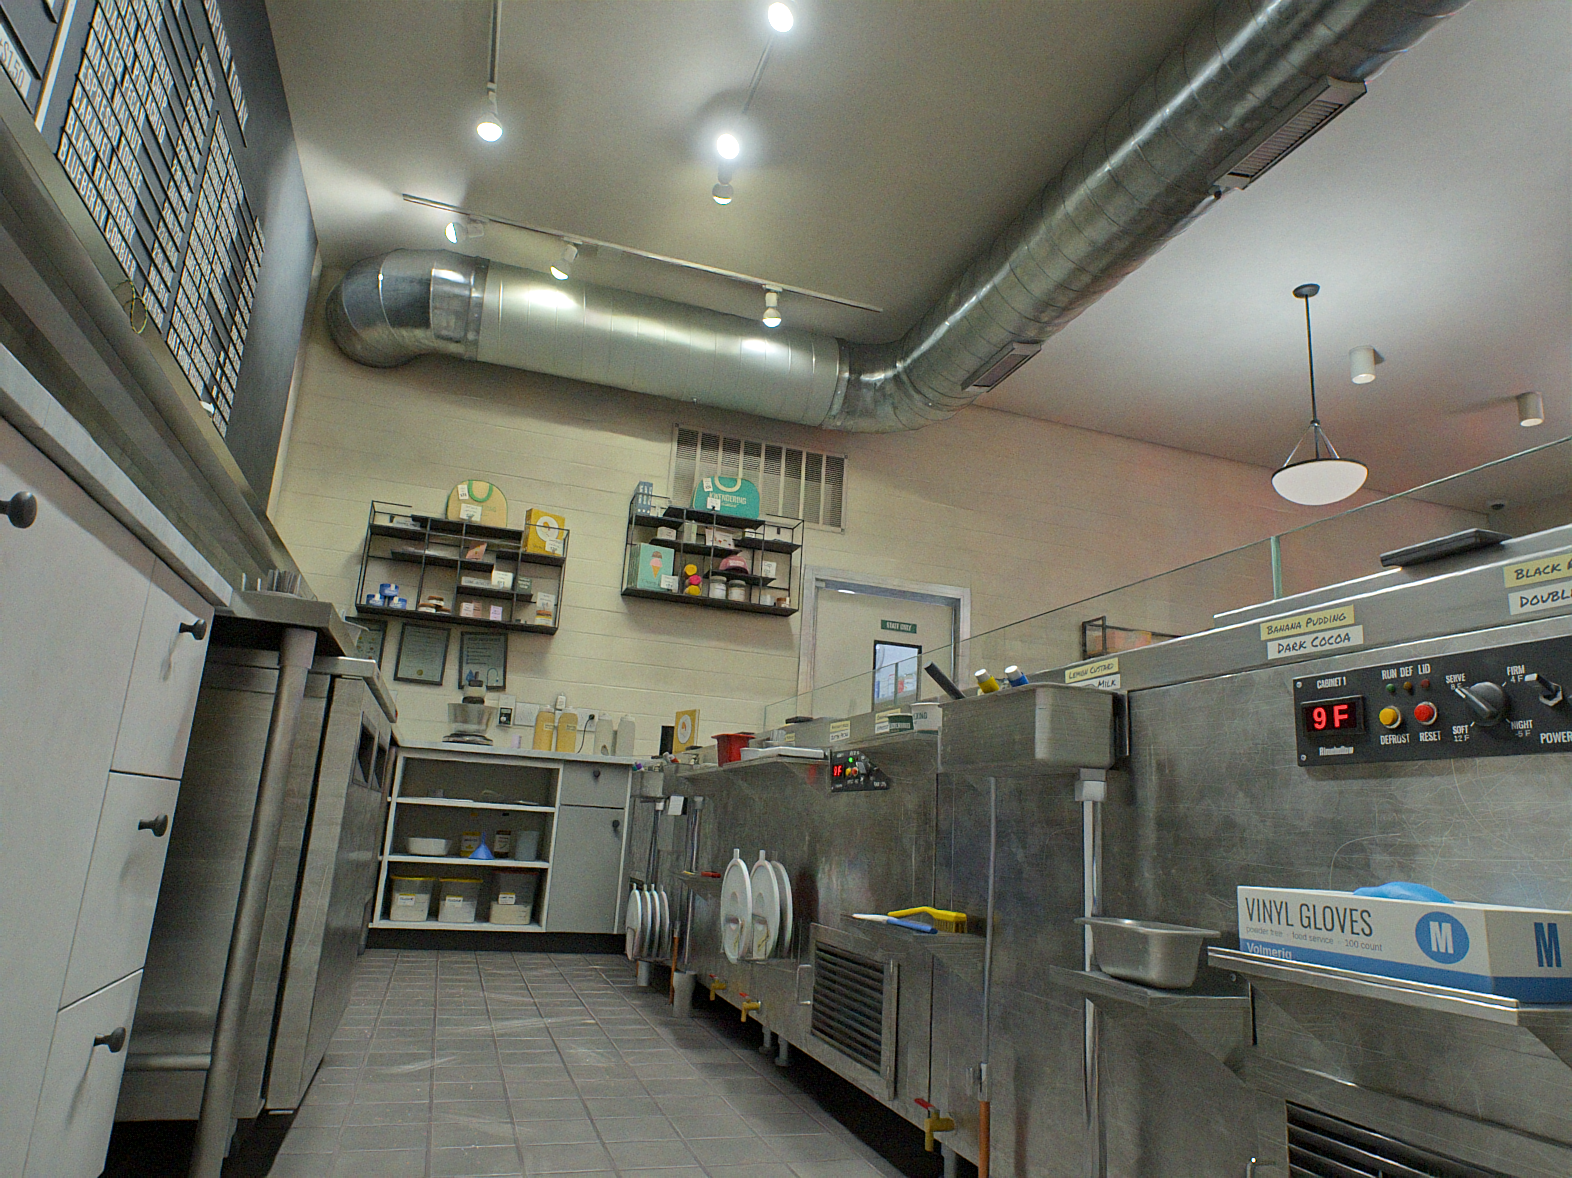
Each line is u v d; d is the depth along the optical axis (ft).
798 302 17.539
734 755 9.518
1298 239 14.924
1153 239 12.301
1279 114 10.117
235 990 4.842
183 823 5.353
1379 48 9.247
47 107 6.854
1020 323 14.539
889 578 19.618
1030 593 20.655
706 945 10.525
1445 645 3.015
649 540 18.193
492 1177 5.525
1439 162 13.130
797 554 19.104
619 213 15.296
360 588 16.405
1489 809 2.823
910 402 17.603
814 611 19.206
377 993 10.845
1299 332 17.526
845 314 17.846
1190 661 4.056
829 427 18.483
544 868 15.699
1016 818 5.149
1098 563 21.374
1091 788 4.312
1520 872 2.720
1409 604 3.142
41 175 4.769
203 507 10.043
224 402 12.189
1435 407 20.034
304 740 5.624
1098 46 11.579
